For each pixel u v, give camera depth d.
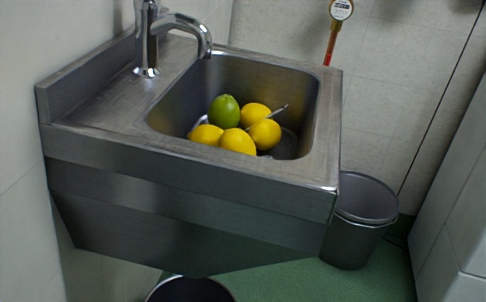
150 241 0.612
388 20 1.394
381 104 1.537
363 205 1.680
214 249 0.583
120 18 0.663
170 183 0.519
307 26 1.455
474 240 1.178
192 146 0.515
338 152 0.548
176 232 0.574
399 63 1.454
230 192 0.506
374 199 1.641
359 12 1.400
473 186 1.259
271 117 0.796
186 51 0.778
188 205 0.533
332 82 0.748
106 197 0.555
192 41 0.826
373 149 1.631
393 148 1.612
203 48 0.625
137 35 0.633
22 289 0.566
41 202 0.561
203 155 0.499
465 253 1.213
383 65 1.468
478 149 1.283
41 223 0.573
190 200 0.528
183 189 0.522
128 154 0.510
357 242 1.485
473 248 1.181
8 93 0.452
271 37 1.499
